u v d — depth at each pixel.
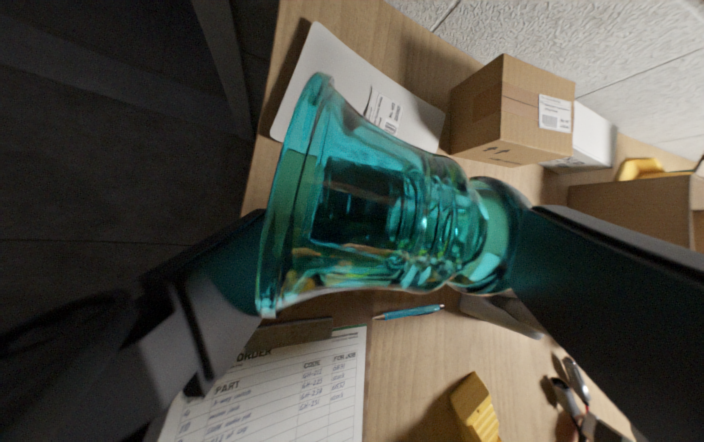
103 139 0.873
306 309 0.272
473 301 0.361
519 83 0.333
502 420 0.398
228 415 0.236
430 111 0.364
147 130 0.919
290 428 0.258
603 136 0.459
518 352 0.430
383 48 0.347
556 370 0.467
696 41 0.407
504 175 0.453
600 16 0.364
